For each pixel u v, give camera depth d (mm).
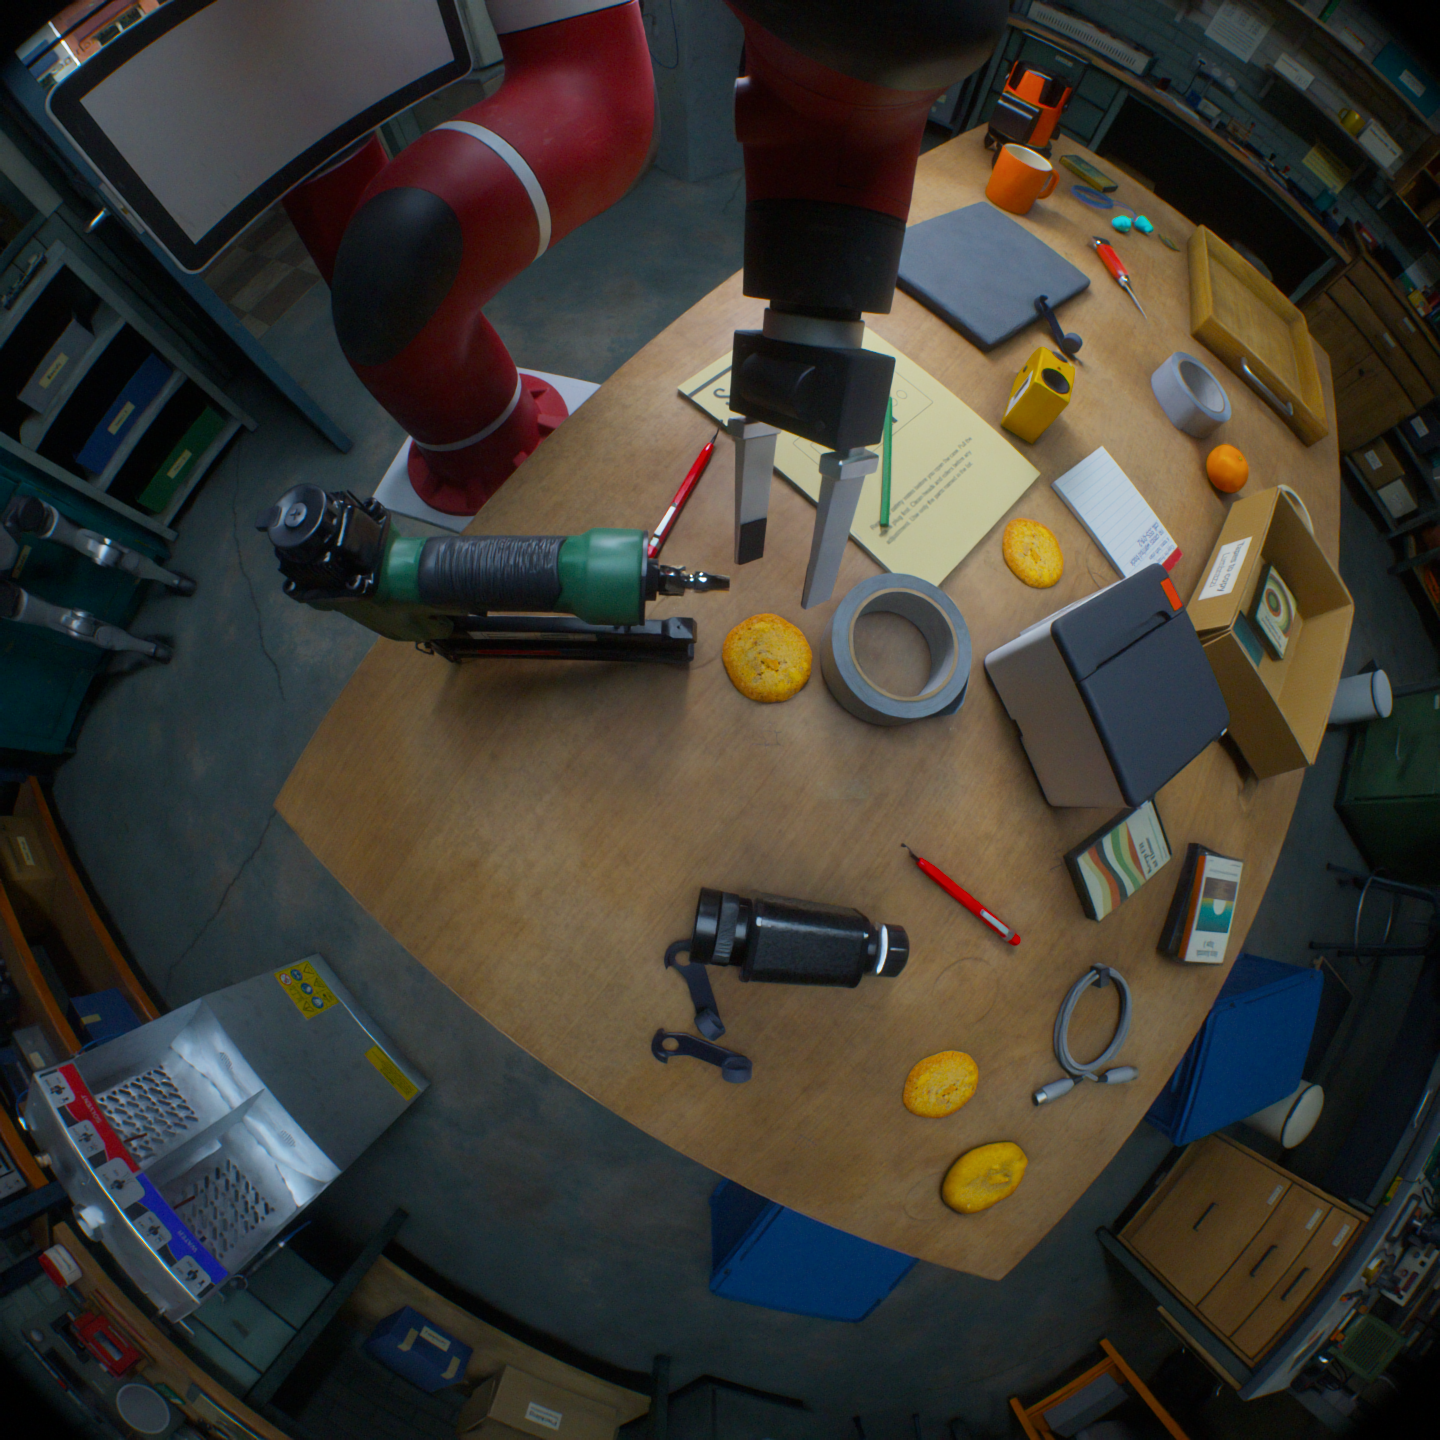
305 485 177
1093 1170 358
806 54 85
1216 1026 821
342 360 1375
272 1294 508
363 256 220
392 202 203
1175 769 305
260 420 1344
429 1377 630
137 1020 913
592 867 400
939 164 546
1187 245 560
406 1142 1048
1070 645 315
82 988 912
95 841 1123
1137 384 485
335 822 399
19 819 925
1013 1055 380
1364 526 1415
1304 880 1178
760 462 334
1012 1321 949
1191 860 395
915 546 435
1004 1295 975
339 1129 743
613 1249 1017
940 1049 382
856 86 98
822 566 325
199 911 1116
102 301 677
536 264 1432
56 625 799
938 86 89
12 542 567
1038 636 340
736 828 406
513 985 385
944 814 410
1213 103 719
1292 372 514
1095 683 312
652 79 235
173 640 1229
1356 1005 1095
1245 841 409
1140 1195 1008
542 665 421
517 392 488
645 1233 1030
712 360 466
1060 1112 370
